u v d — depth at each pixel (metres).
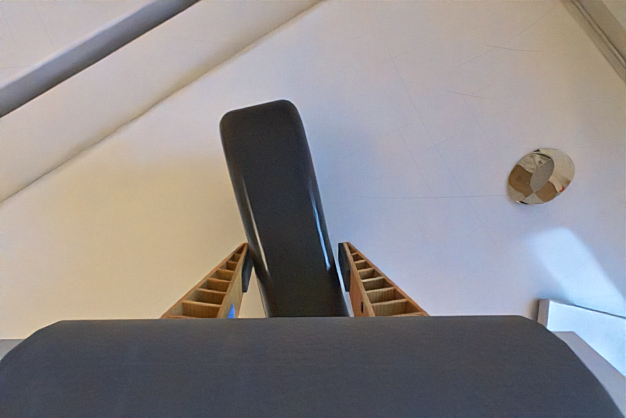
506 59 0.309
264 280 0.175
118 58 0.300
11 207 0.254
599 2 0.338
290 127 0.181
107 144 0.267
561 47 0.316
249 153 0.178
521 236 0.288
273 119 0.181
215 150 0.274
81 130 0.288
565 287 0.285
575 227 0.293
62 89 0.292
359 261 0.174
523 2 0.319
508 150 0.297
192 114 0.276
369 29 0.301
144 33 0.309
